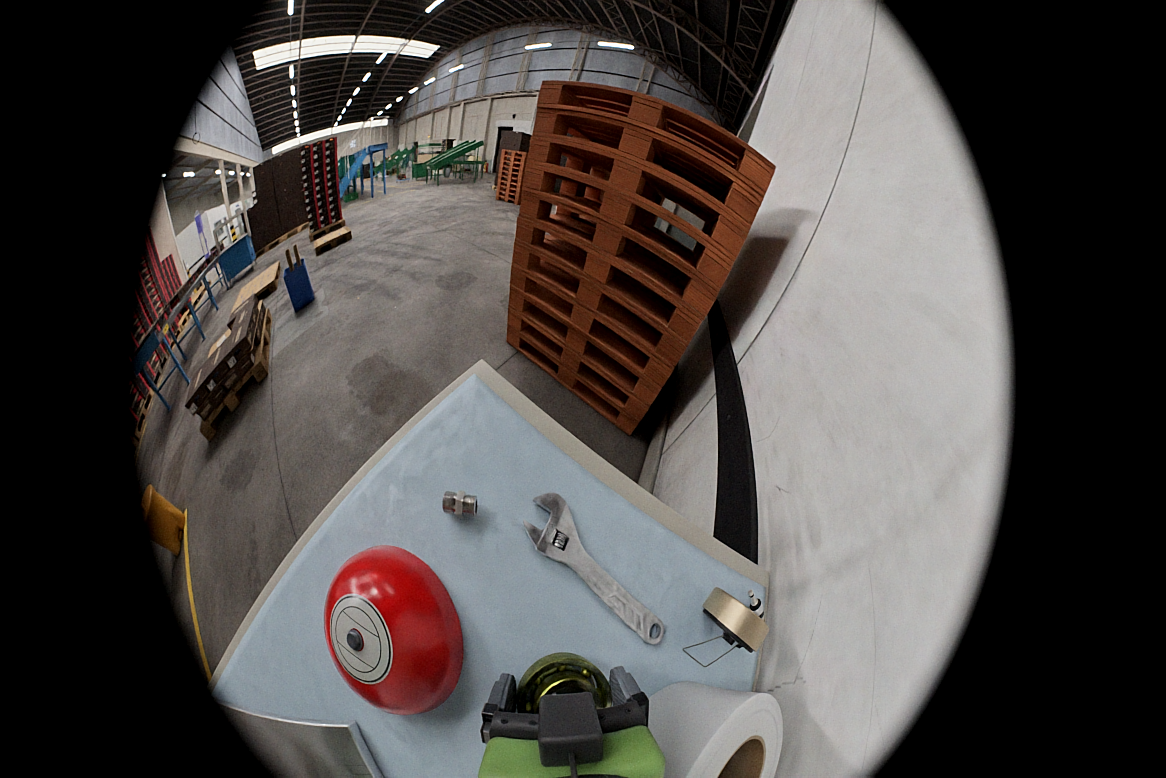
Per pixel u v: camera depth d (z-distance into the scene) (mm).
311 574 75
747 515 346
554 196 965
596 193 1552
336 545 111
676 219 753
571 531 207
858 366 172
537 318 1492
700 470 708
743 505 375
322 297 1340
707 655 139
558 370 1569
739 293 1006
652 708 93
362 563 96
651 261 1265
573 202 941
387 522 156
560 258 1152
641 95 522
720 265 741
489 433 262
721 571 214
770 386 485
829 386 249
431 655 81
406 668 61
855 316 189
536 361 1655
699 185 953
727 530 384
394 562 117
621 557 212
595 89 587
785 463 321
